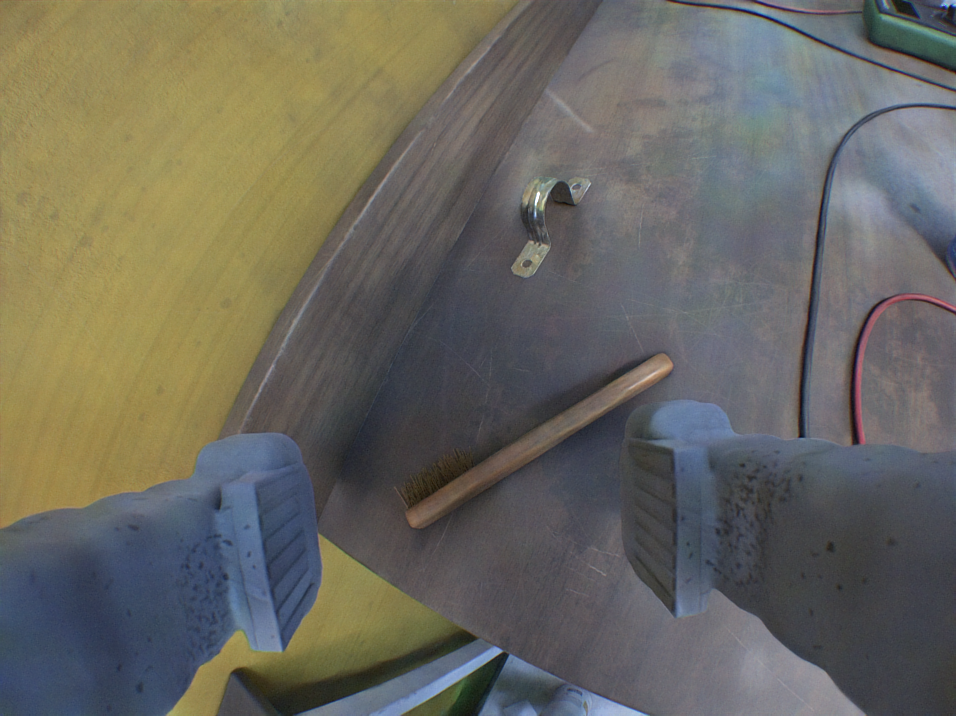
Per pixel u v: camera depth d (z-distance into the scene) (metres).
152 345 0.148
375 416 0.244
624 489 0.105
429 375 0.241
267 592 0.068
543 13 0.286
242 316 0.187
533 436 0.185
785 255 0.186
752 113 0.232
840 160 0.191
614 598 0.157
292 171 0.187
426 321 0.259
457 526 0.198
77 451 0.123
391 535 0.208
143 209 0.129
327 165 0.204
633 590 0.156
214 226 0.160
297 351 0.189
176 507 0.059
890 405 0.137
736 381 0.174
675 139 0.247
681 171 0.234
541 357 0.219
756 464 0.063
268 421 0.183
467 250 0.271
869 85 0.201
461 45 0.258
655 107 0.268
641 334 0.203
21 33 0.056
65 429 0.117
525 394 0.214
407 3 0.203
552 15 0.299
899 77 0.191
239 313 0.185
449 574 0.189
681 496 0.073
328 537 0.222
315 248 0.215
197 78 0.126
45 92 0.075
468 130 0.253
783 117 0.221
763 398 0.166
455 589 0.184
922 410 0.127
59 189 0.095
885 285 0.155
